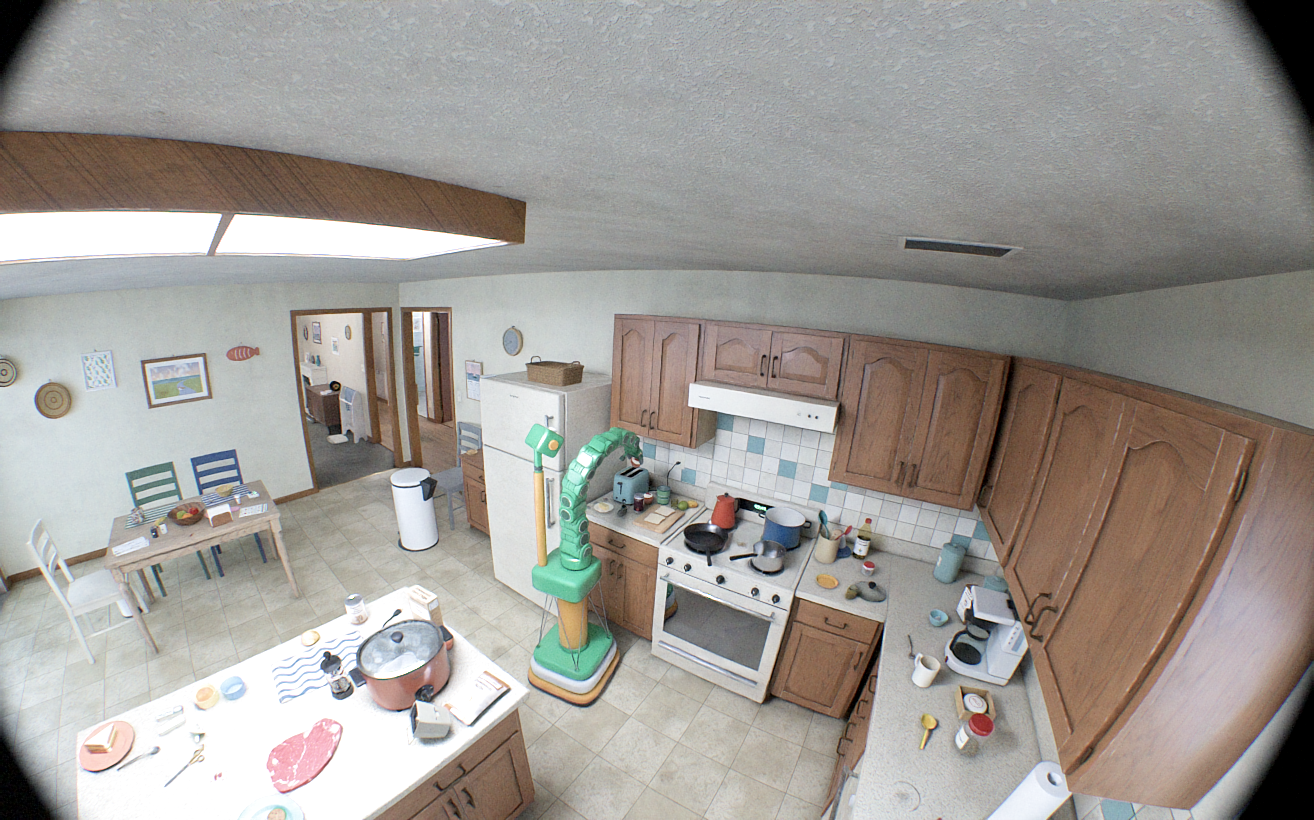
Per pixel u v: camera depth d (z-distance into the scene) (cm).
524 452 251.5
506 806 120.7
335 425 644.4
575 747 174.1
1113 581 52.5
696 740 181.7
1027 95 26.8
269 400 347.9
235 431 320.3
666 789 153.7
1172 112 18.8
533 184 80.3
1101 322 113.5
